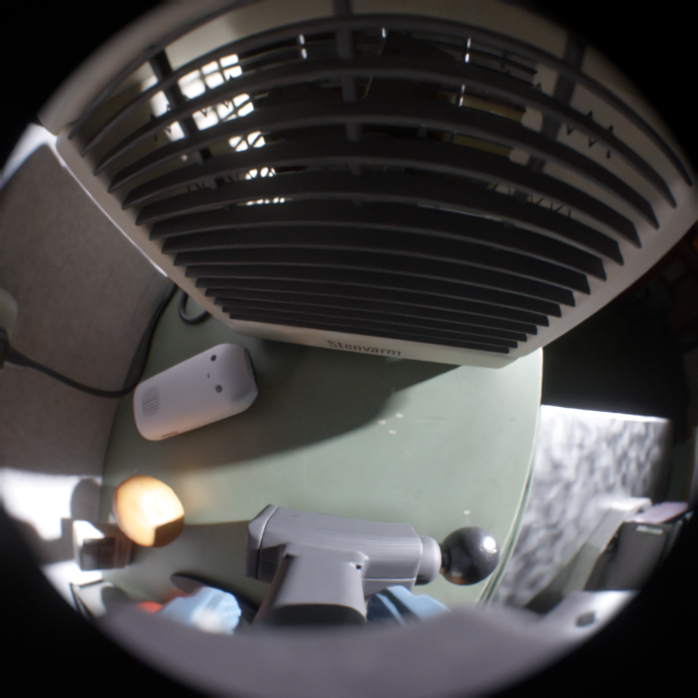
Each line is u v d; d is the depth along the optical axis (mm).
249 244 78
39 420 83
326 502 152
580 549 144
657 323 951
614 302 1039
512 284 74
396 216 61
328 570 74
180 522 126
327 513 149
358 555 92
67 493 97
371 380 186
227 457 169
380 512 146
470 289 86
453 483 149
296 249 86
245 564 87
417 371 185
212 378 150
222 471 164
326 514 148
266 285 108
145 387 152
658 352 861
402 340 139
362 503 150
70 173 71
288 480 160
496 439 158
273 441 173
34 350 82
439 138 1142
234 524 145
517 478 142
